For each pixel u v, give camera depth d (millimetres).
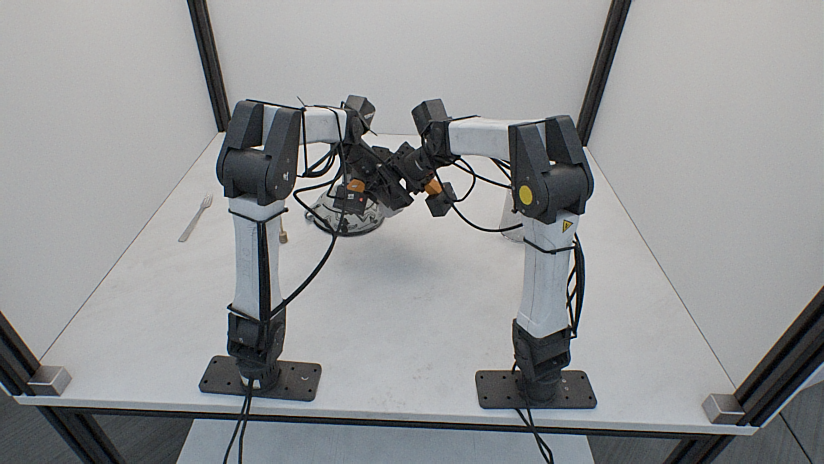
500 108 1500
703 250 914
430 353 852
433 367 828
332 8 1329
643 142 1165
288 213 1187
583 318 931
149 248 1063
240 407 761
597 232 1161
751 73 805
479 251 1089
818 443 1664
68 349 836
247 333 713
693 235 948
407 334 886
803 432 1696
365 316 919
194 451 1346
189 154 1344
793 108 714
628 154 1241
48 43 807
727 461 1602
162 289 961
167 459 1552
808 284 675
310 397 762
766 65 771
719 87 886
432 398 779
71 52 862
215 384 776
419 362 836
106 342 851
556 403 767
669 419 761
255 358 739
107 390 773
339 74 1447
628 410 772
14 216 751
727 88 864
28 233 780
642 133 1171
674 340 893
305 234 1121
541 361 713
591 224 1188
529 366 713
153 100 1144
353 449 1364
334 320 908
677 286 996
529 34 1357
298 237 1111
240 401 764
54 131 829
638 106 1198
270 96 1498
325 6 1326
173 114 1244
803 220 688
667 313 949
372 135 1556
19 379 729
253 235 648
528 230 650
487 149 700
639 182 1177
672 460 904
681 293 981
